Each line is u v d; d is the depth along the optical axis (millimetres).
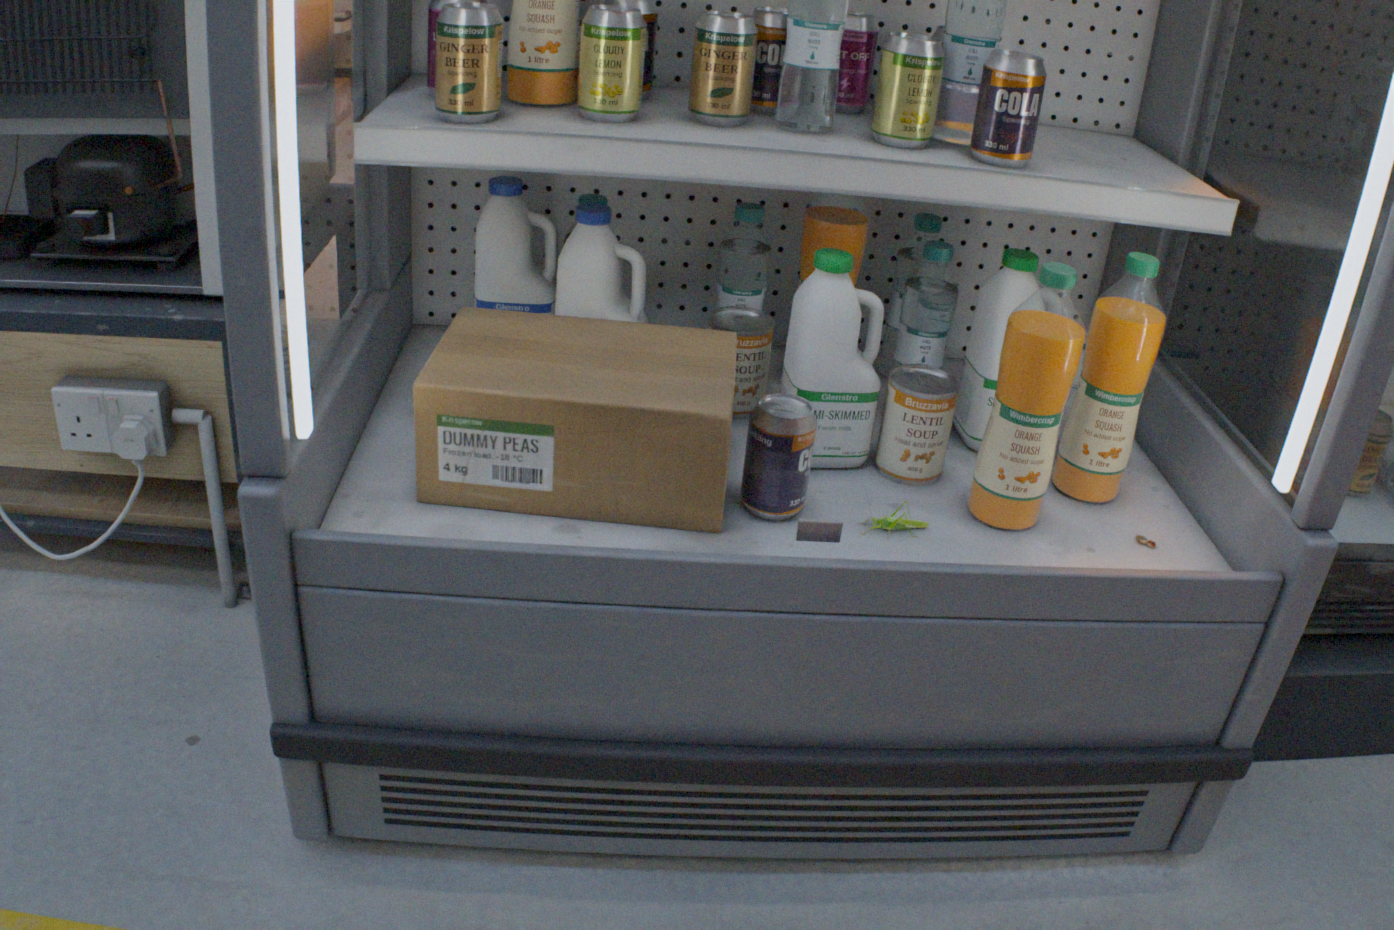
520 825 1108
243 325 854
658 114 1198
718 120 1162
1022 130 1109
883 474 1221
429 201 1402
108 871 1057
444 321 1480
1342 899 1152
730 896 1135
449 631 988
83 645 1364
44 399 1335
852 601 992
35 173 1318
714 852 1137
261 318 852
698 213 1426
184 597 1481
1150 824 1157
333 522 1049
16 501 1433
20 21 1128
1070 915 1133
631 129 1123
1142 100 1368
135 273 1350
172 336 1305
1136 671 1048
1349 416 936
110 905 1019
